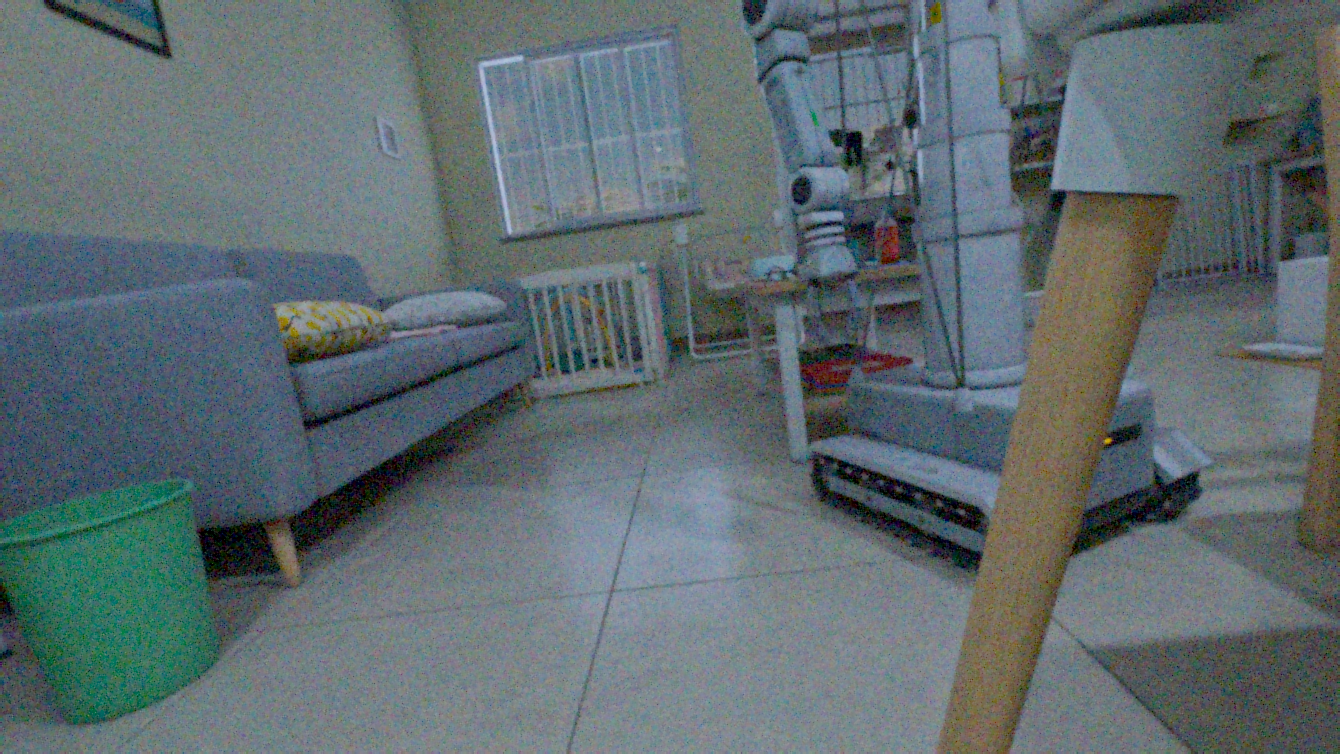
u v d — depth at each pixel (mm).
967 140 951
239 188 2266
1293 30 213
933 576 905
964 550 942
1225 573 812
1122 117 183
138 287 1519
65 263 1364
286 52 2650
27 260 1290
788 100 893
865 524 1112
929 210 1016
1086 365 210
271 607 1109
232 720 792
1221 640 688
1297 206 4028
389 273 3296
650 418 2253
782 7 873
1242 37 169
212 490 1102
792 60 904
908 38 3991
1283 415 1374
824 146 894
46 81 1615
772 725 653
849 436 1213
